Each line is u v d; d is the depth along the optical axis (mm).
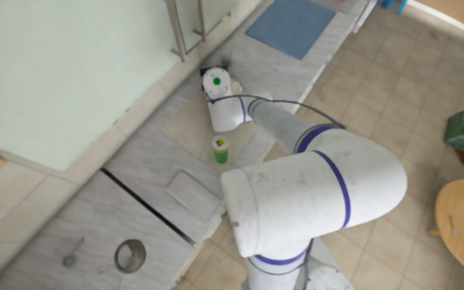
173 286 1316
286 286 409
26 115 308
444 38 2590
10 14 234
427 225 1748
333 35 1337
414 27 2658
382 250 1676
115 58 381
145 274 830
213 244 1693
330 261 937
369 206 261
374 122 2124
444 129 2096
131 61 415
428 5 2833
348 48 2510
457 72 2381
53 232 888
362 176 260
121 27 358
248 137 1057
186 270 1510
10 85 272
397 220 1764
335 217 258
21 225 798
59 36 289
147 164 1005
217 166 999
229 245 1691
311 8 1430
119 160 1012
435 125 2113
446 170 1932
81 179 935
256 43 1307
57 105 339
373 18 2716
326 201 252
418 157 1981
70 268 837
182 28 483
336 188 255
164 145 1043
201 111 1114
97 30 327
